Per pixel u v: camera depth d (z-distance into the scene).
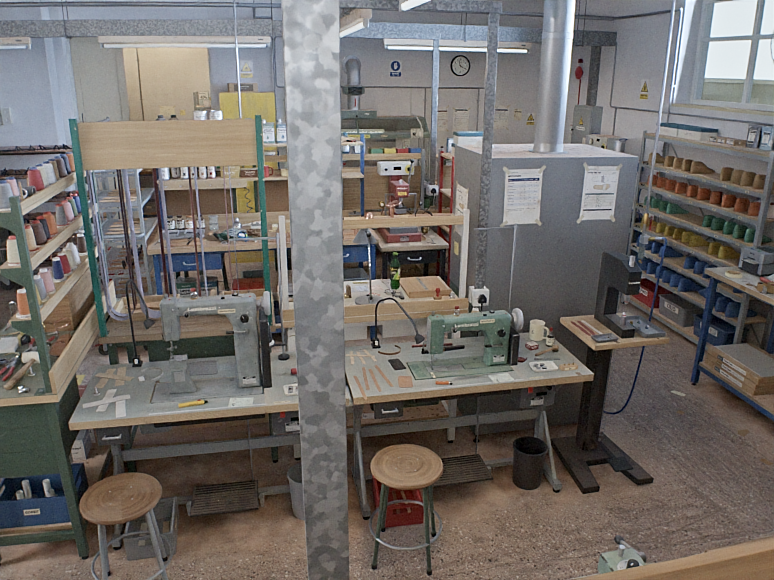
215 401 2.739
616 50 6.450
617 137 5.988
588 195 3.389
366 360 3.154
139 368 3.030
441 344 2.996
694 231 5.468
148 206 9.057
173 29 5.540
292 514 3.155
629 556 1.406
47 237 2.698
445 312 3.454
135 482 2.588
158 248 4.590
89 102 7.002
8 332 3.075
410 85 7.558
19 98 6.441
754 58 4.869
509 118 7.960
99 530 2.404
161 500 3.049
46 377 2.474
